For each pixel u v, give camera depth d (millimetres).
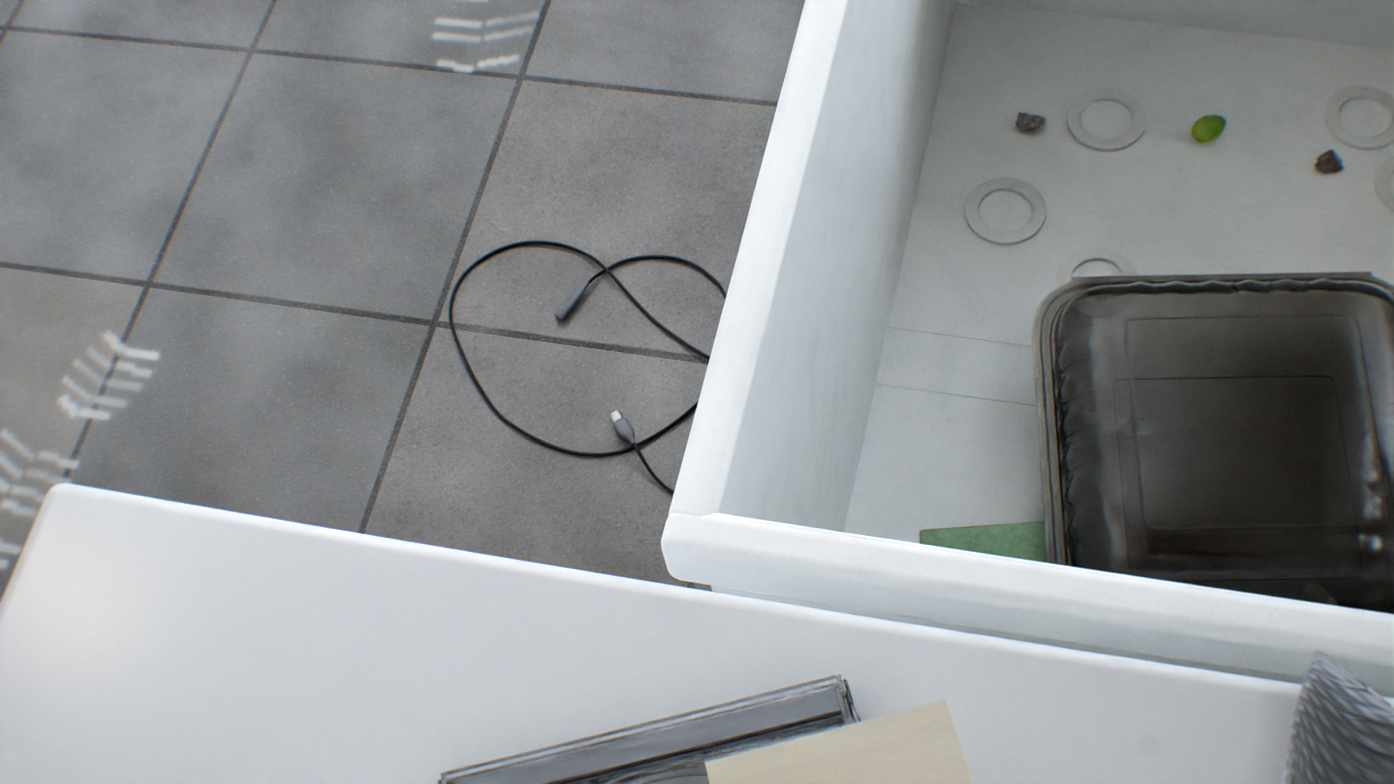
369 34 2080
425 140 1994
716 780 498
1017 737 571
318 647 613
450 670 603
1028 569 729
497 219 1930
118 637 622
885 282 1145
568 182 1944
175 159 2022
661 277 1871
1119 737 567
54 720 610
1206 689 571
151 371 1885
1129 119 1244
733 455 773
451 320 1869
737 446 777
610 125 1975
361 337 1876
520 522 1751
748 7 2036
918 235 1216
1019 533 1069
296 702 604
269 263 1936
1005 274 1194
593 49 2031
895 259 1176
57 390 1887
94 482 1826
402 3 2097
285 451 1819
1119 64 1268
